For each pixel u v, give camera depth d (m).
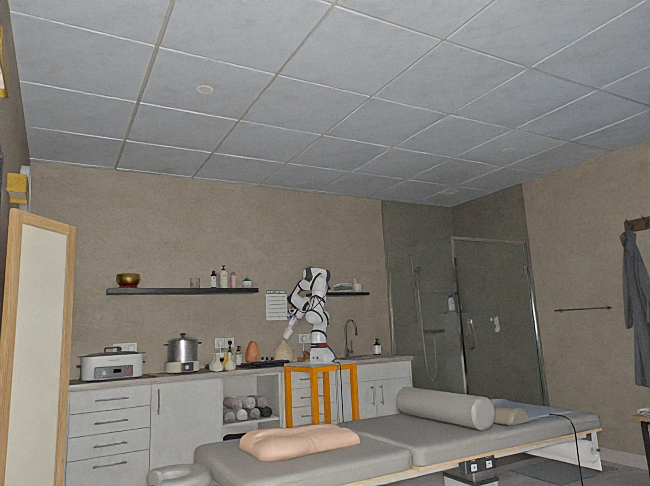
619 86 2.964
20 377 1.894
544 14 2.231
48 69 2.491
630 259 3.834
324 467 1.752
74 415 3.108
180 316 4.046
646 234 3.852
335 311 4.770
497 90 2.929
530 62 2.633
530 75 2.773
